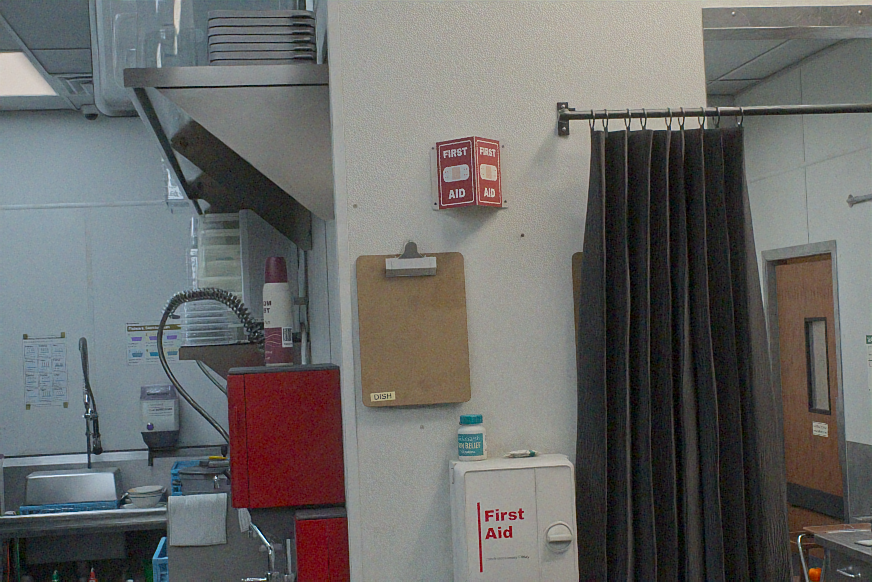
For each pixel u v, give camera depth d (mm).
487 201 2871
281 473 2964
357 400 2879
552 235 2942
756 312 2904
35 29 5948
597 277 2837
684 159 2900
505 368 2922
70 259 8049
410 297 2888
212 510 4749
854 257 6970
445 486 2899
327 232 3253
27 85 7215
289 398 2970
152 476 8020
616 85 2968
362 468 2877
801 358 7806
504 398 2920
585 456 2871
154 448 8069
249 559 4774
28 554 7340
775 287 8161
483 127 2928
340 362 2959
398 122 2905
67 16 5734
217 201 5187
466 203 2853
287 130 2893
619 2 2974
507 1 2942
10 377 7989
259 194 3996
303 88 2900
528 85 2943
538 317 2934
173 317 7118
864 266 6860
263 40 2897
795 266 7838
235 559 4768
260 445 2960
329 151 2904
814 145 7404
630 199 2893
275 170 2888
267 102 2890
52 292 8031
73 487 7468
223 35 2882
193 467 6855
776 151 7939
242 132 2881
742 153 2850
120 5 3280
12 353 7994
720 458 2919
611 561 2890
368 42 2901
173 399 7935
